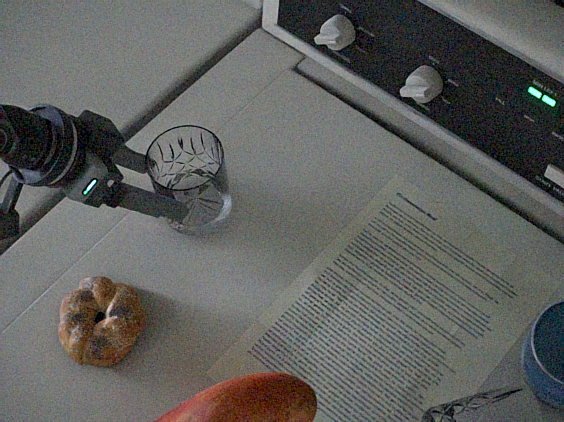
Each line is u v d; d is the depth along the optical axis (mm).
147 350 872
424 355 852
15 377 864
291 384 768
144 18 1133
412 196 948
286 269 911
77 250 954
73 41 1120
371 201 948
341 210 945
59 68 1097
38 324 894
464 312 873
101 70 1090
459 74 928
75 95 1071
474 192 947
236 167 983
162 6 1142
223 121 1035
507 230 919
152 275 917
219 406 742
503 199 960
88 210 981
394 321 873
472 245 912
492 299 878
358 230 930
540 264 896
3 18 1153
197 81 1071
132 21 1132
